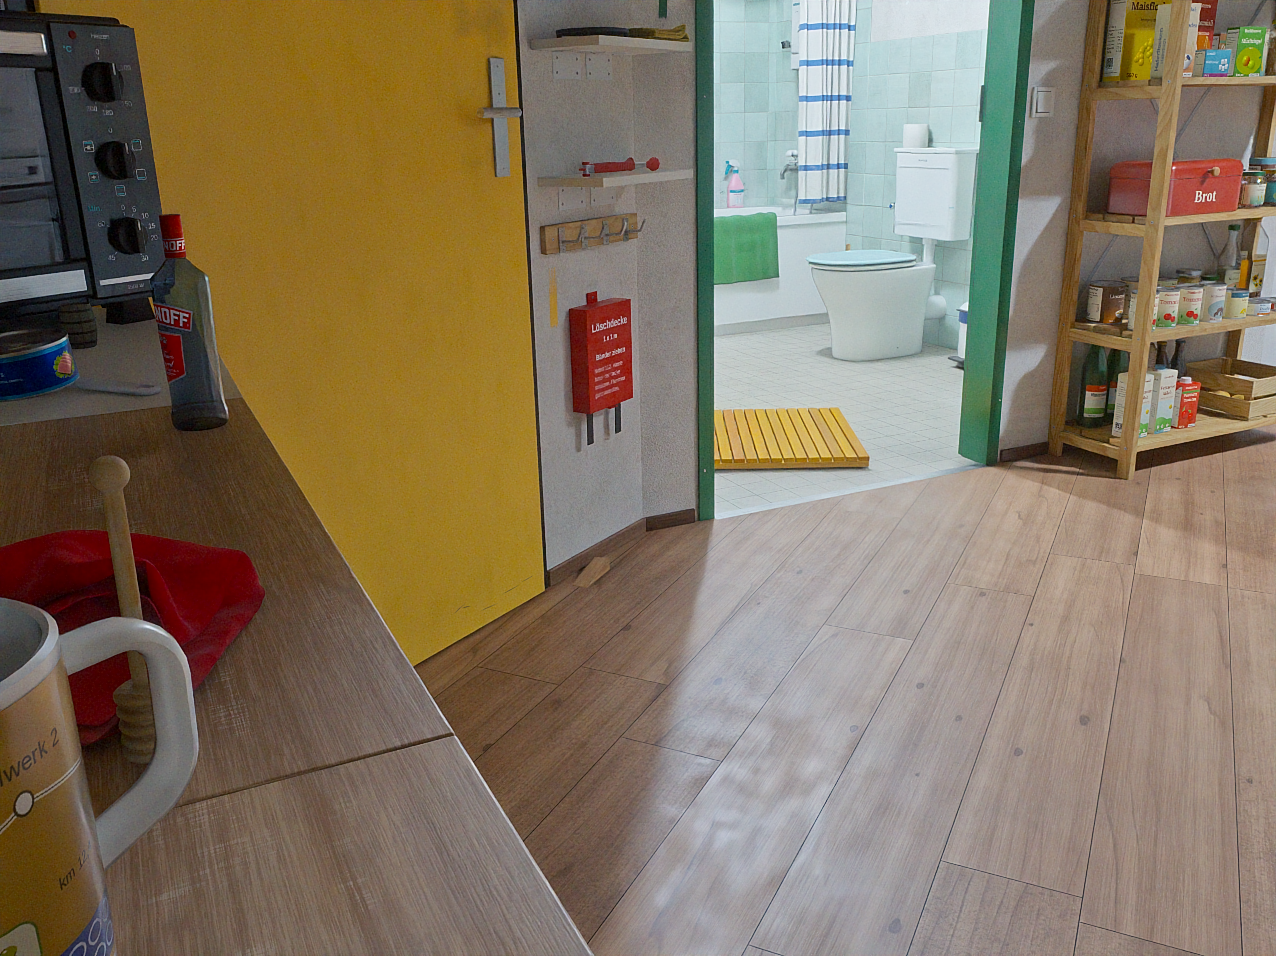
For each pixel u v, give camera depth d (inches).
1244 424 133.05
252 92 66.64
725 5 225.39
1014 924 57.96
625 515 111.11
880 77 204.43
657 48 91.80
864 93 209.23
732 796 69.39
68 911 10.55
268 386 70.82
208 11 63.43
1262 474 127.22
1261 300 133.09
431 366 83.08
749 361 192.34
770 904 59.83
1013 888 60.63
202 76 63.72
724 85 230.00
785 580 101.40
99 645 11.56
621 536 110.18
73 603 18.25
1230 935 56.88
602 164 92.23
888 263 184.46
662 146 103.97
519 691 82.80
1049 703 79.37
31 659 10.06
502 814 14.06
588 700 81.27
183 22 62.25
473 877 12.90
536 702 81.17
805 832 65.75
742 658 87.00
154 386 36.82
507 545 94.11
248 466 28.78
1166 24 115.14
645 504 113.69
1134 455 125.70
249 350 69.20
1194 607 93.99
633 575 103.33
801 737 75.77
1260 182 128.51
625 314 102.17
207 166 64.84
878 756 73.33
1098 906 59.13
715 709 79.61
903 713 78.49
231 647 18.76
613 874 62.50
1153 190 117.58
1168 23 114.91
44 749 10.13
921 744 74.60
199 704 16.93
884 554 106.82
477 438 88.75
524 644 90.22
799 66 207.14
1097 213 126.06
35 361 36.37
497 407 90.27
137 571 19.69
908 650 87.66
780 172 225.87
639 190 104.14
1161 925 57.67
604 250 101.25
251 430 32.19
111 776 15.10
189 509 25.63
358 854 13.36
